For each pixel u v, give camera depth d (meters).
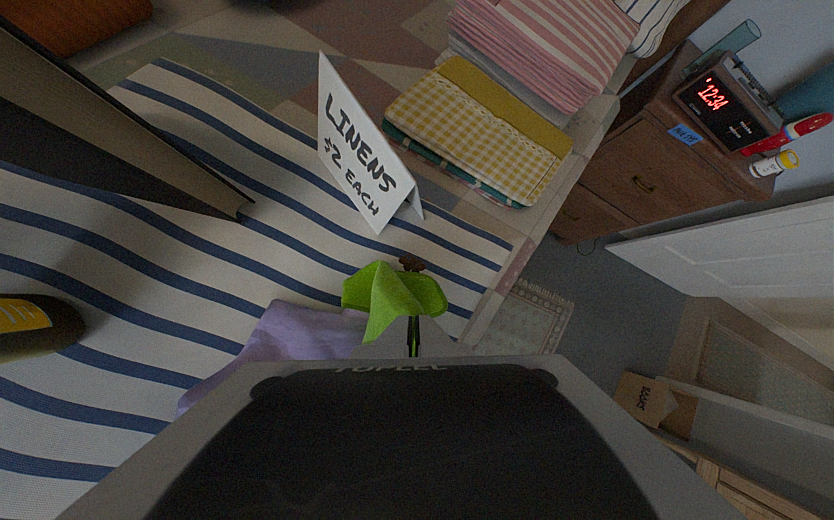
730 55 0.420
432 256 0.244
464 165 0.232
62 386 0.150
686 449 0.813
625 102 0.632
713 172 0.540
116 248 0.169
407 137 0.230
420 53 0.283
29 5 0.150
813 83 0.447
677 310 1.339
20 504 0.138
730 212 0.916
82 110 0.092
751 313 1.512
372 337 0.149
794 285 0.955
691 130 0.475
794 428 0.788
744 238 0.821
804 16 0.461
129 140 0.110
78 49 0.176
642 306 1.253
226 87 0.209
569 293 1.110
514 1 0.225
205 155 0.195
